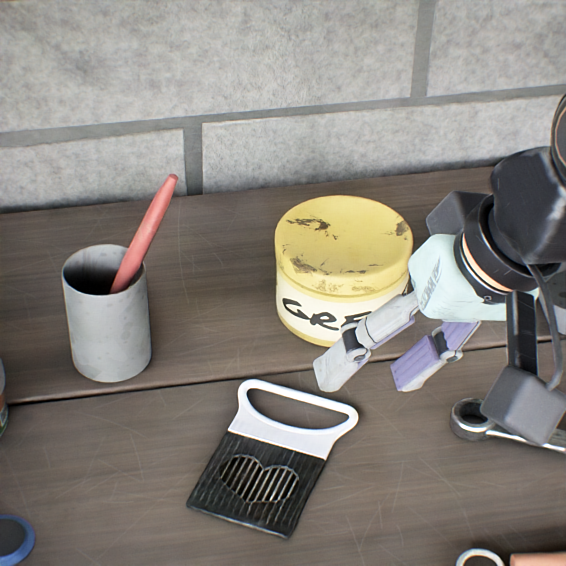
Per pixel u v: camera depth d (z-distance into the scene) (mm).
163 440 784
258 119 977
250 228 950
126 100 945
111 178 986
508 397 516
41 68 915
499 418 514
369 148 1012
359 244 837
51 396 813
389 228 850
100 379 819
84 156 969
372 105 989
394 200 979
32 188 979
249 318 872
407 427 794
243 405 801
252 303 884
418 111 997
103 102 943
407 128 1006
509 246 549
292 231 847
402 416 802
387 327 607
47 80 922
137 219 957
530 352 534
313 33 937
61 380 823
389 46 956
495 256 549
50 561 712
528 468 769
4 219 955
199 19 913
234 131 978
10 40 897
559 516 741
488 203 564
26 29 894
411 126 1005
